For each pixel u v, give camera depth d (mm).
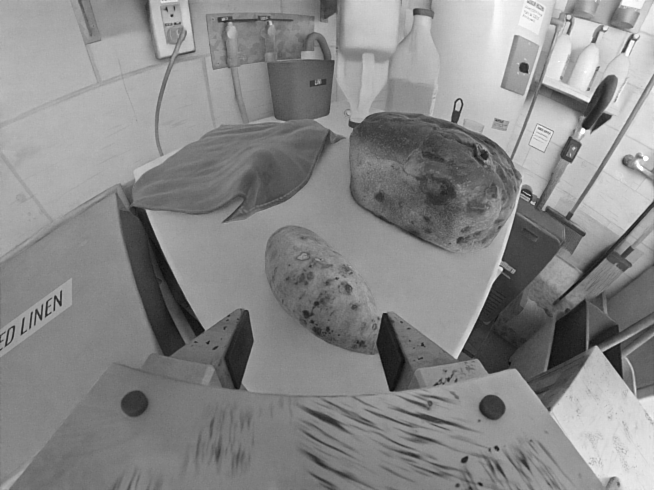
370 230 221
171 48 257
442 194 168
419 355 76
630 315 606
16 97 142
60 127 214
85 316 155
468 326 151
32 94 158
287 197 243
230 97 438
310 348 142
